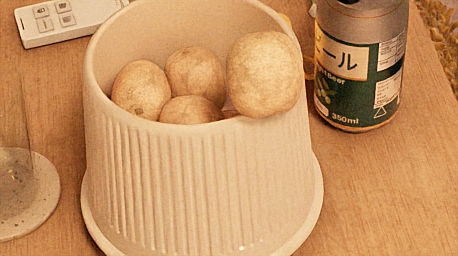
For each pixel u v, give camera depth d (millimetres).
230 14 753
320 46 809
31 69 919
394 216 798
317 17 799
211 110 718
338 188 818
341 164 834
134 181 692
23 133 868
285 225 738
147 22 753
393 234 786
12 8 975
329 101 834
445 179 820
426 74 898
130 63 746
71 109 885
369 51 786
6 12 971
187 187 682
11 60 928
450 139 848
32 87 904
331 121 847
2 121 878
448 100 877
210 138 659
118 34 739
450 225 790
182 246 717
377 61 795
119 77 737
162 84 736
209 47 783
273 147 688
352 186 819
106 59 738
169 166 674
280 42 634
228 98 820
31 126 873
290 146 703
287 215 736
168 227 707
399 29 786
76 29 934
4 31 954
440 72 899
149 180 687
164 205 695
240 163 677
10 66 922
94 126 697
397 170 828
